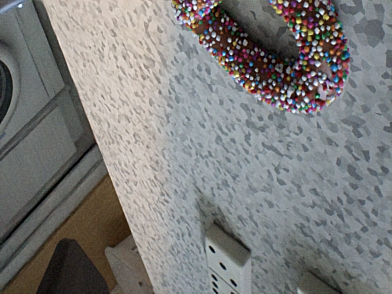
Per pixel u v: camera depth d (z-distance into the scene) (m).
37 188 2.395
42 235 2.318
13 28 2.215
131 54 0.234
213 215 0.250
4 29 2.187
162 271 0.352
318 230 0.189
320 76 0.135
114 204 2.556
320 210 0.182
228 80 0.187
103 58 0.259
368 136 0.147
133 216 0.342
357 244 0.175
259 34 0.162
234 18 0.168
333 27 0.130
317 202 0.181
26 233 2.293
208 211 0.252
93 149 2.490
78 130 2.581
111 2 0.225
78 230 2.421
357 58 0.137
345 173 0.163
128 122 0.273
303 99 0.144
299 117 0.167
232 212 0.233
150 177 0.287
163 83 0.225
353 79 0.142
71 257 0.080
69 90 2.448
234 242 0.242
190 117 0.221
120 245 2.376
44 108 2.391
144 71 0.233
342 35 0.132
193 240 0.284
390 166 0.146
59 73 2.420
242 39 0.163
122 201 0.344
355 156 0.155
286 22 0.138
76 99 2.471
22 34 2.252
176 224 0.291
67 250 0.080
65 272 0.078
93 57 0.268
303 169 0.178
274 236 0.215
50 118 2.382
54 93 2.418
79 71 0.291
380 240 0.165
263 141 0.189
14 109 2.206
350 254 0.181
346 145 0.156
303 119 0.166
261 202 0.210
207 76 0.196
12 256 2.243
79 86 0.302
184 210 0.273
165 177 0.271
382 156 0.147
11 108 2.192
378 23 0.127
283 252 0.216
